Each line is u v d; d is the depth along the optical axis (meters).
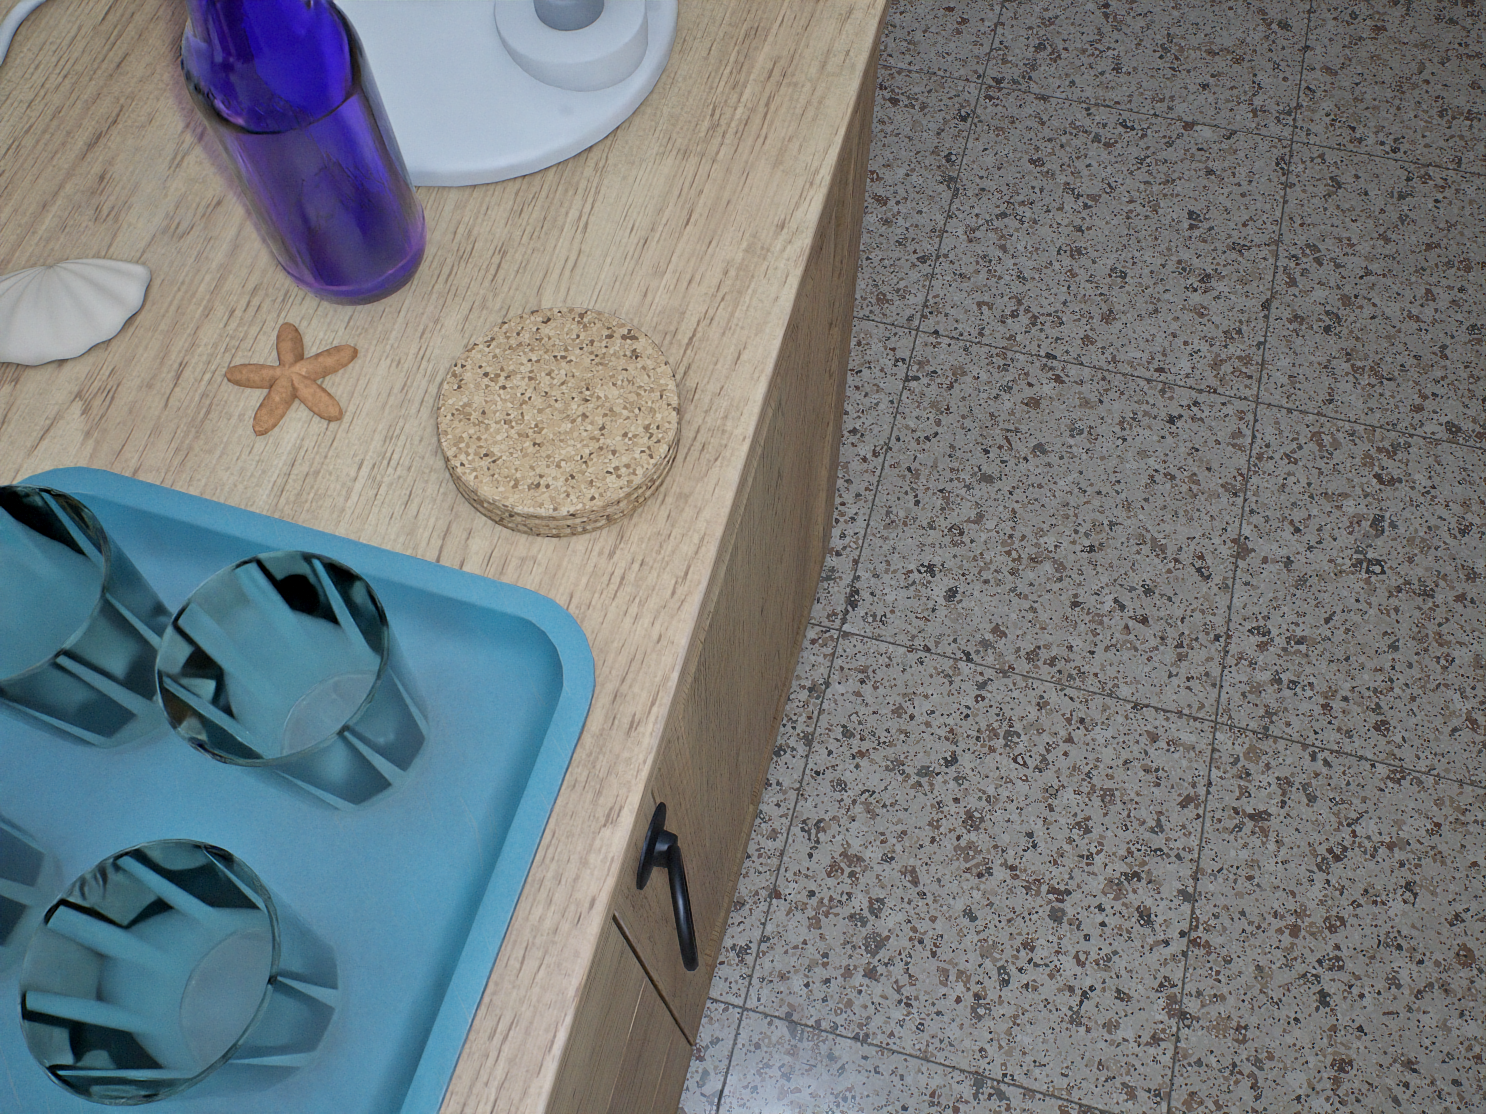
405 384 0.571
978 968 1.285
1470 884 1.314
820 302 0.806
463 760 0.497
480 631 0.512
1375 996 1.271
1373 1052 1.250
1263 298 1.607
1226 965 1.284
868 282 1.625
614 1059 0.684
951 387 1.561
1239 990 1.274
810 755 1.376
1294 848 1.330
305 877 0.479
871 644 1.427
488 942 0.451
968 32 1.794
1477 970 1.280
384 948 0.469
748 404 0.565
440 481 0.551
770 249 0.599
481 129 0.605
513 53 0.607
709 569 0.534
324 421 0.564
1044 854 1.330
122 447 0.560
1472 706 1.390
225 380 0.573
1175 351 1.577
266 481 0.552
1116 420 1.539
